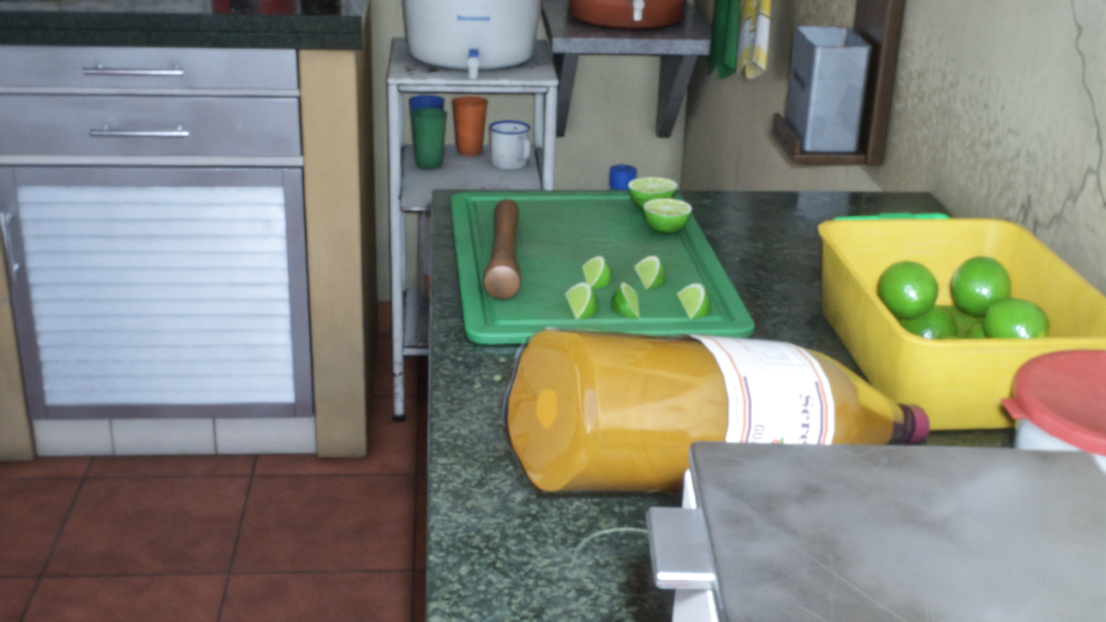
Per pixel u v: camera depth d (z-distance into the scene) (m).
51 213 2.472
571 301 1.199
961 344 0.988
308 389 2.655
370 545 2.460
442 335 1.156
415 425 2.859
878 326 1.057
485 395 1.061
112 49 2.345
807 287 1.274
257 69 2.378
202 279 2.547
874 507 0.460
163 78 2.373
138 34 2.299
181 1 2.371
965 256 1.229
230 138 2.427
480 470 0.961
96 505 2.548
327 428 2.696
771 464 0.483
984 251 1.229
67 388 2.619
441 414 1.032
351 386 2.660
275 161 2.462
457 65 2.599
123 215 2.482
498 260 1.199
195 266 2.533
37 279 2.523
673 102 2.916
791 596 0.413
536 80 2.582
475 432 1.009
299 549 2.441
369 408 2.830
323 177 2.476
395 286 2.741
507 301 1.199
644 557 0.871
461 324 1.177
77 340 2.581
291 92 2.411
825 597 0.414
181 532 2.478
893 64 1.650
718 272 1.274
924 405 1.018
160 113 2.399
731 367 0.854
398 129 2.607
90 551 2.416
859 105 1.680
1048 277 1.150
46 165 2.441
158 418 2.658
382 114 3.031
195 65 2.367
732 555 0.432
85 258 2.516
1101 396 0.878
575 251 1.309
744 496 0.464
